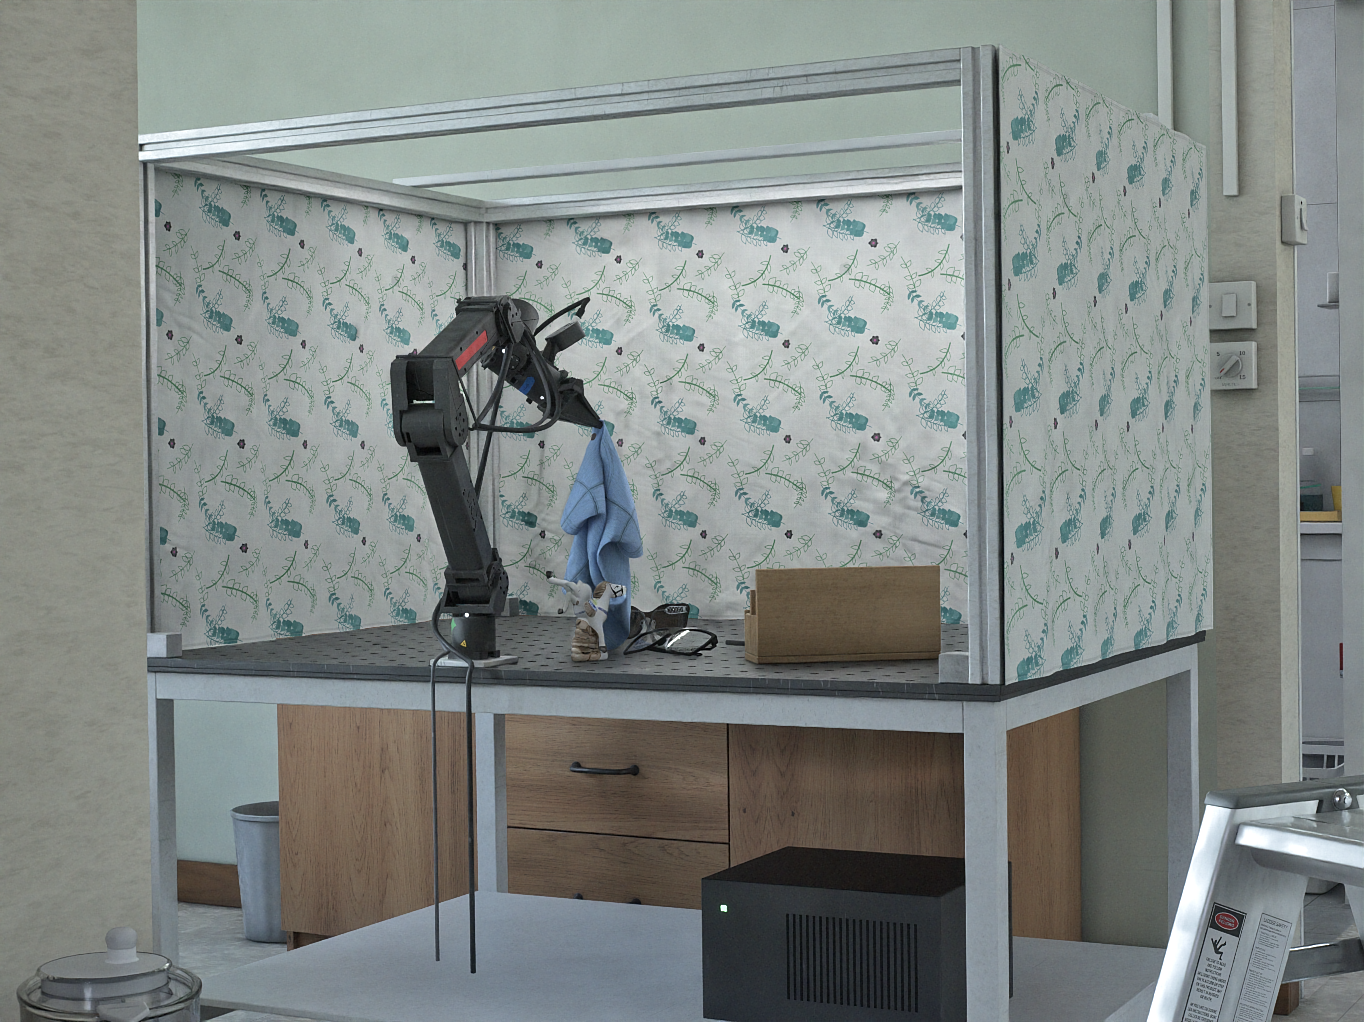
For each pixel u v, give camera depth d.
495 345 3.152
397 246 4.001
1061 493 2.905
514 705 3.038
